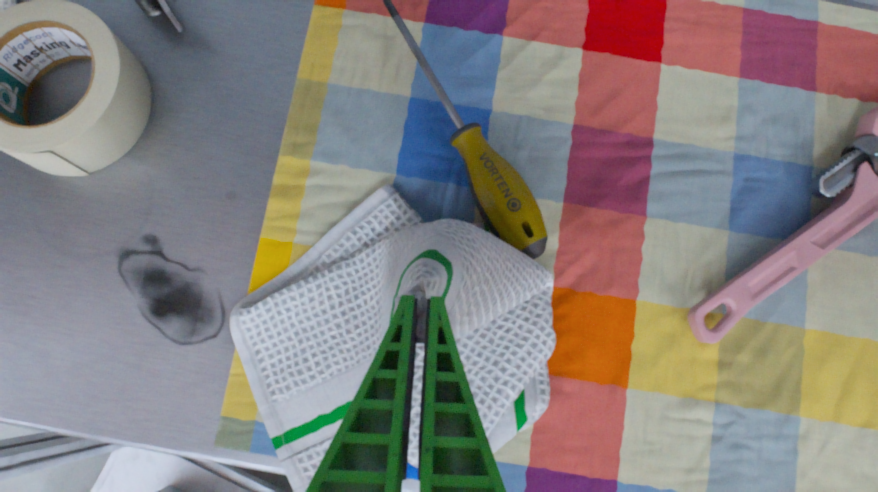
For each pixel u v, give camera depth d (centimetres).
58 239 42.4
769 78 46.6
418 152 44.4
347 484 12.9
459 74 45.7
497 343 40.1
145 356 41.2
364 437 13.8
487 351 40.0
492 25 46.6
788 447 41.4
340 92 45.1
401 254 32.0
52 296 41.7
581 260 43.4
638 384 41.9
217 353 41.4
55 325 41.3
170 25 45.8
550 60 46.2
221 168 43.8
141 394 40.7
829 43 47.3
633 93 45.9
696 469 40.9
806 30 47.5
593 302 42.8
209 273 42.4
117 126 41.1
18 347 41.0
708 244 43.9
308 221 43.2
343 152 44.3
